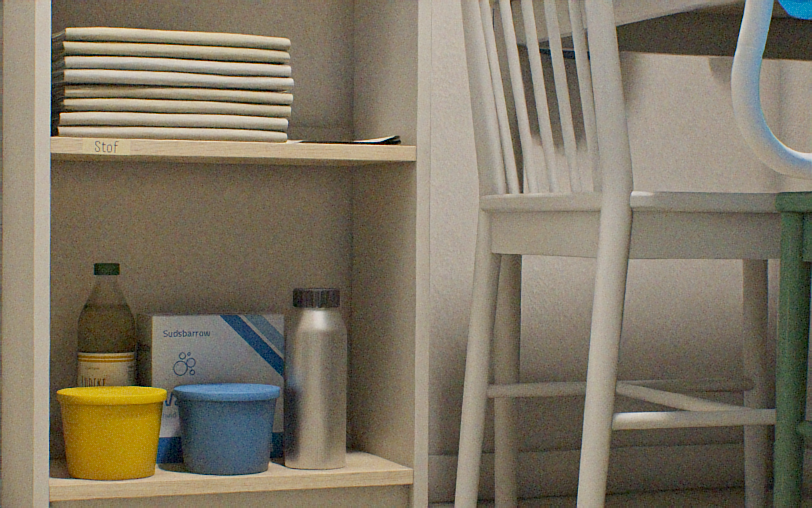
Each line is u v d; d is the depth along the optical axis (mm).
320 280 2610
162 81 2261
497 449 2395
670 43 2468
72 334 2481
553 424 2750
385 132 2482
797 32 2541
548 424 2747
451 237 2683
